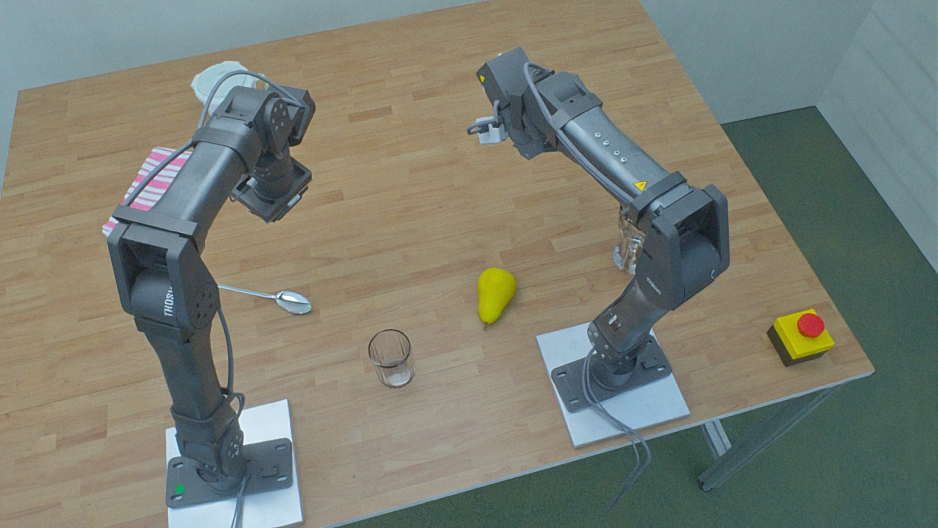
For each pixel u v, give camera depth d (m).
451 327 1.139
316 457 1.022
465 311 1.155
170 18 1.628
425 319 1.148
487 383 1.083
